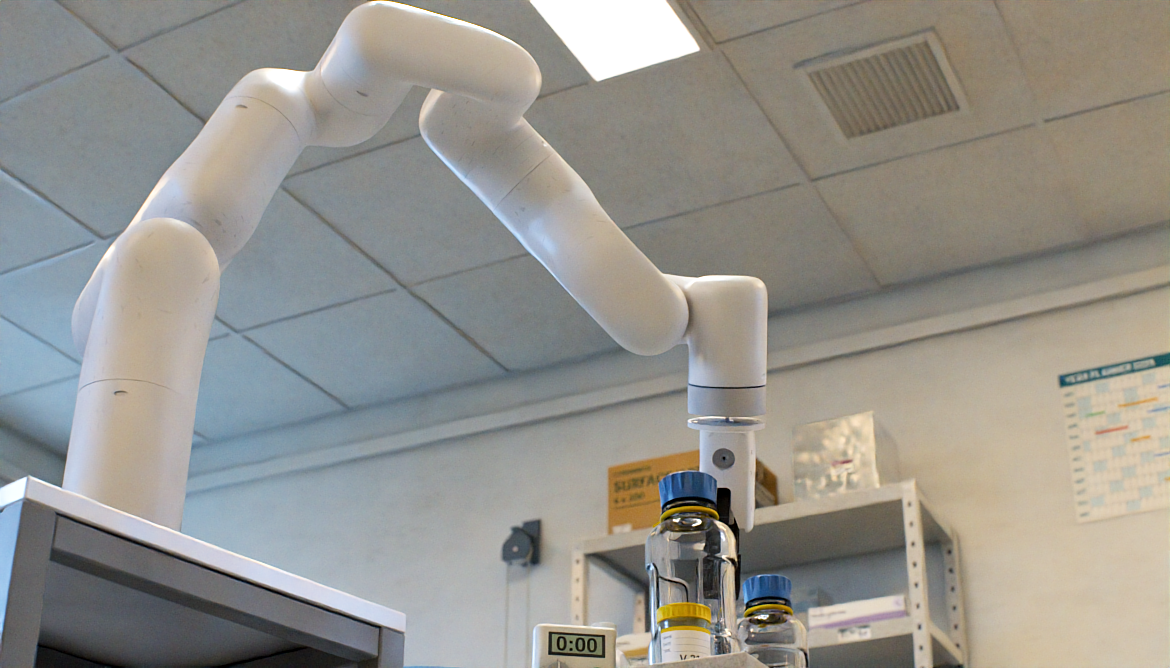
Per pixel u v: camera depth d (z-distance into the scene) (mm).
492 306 4369
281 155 1308
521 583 4402
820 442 3740
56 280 4253
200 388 4868
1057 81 3394
